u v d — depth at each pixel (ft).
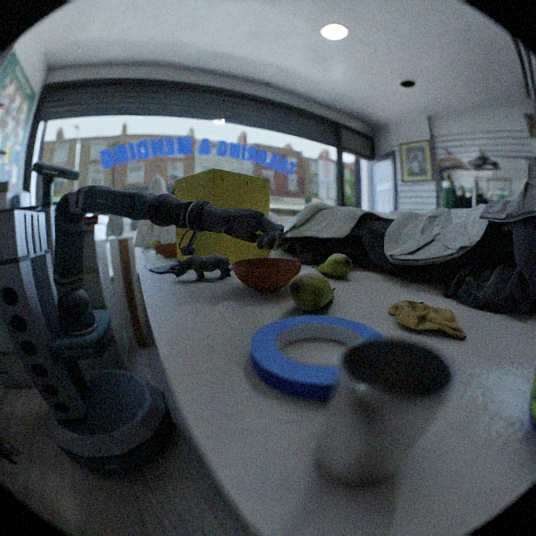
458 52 2.754
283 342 0.735
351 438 0.214
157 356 4.723
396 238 1.675
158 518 1.132
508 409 0.282
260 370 0.556
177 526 1.076
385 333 0.787
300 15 2.891
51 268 2.059
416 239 1.513
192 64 5.025
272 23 3.272
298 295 0.967
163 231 4.872
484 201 5.600
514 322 0.691
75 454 1.384
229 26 3.333
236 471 0.280
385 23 2.648
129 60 4.043
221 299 1.218
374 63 4.669
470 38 1.939
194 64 5.042
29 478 0.895
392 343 0.313
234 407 0.455
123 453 1.619
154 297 1.232
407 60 4.051
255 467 0.290
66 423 1.619
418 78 4.874
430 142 7.756
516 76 2.339
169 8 2.245
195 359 0.652
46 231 2.019
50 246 2.087
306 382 0.472
